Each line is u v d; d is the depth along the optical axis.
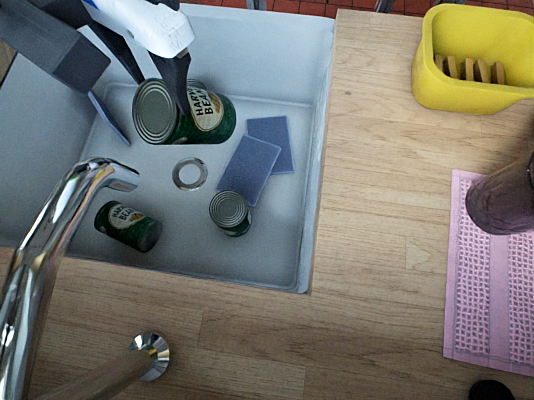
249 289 0.331
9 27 0.169
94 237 0.617
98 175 0.172
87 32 0.574
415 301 0.325
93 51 0.167
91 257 0.603
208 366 0.308
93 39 0.591
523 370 0.302
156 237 0.602
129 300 0.328
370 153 0.379
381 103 0.400
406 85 0.409
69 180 0.159
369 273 0.335
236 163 0.649
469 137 0.384
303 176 0.653
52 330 0.320
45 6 0.174
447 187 0.364
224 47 0.564
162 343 0.306
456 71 0.396
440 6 0.360
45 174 0.575
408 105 0.399
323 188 0.365
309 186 0.576
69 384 0.183
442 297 0.326
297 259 0.599
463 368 0.305
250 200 0.622
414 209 0.356
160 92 0.300
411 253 0.341
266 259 0.601
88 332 0.319
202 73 0.648
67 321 0.322
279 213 0.629
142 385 0.303
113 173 0.185
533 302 0.322
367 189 0.364
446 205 0.357
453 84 0.326
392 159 0.376
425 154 0.378
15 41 0.165
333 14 1.623
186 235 0.617
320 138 0.483
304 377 0.305
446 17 0.368
